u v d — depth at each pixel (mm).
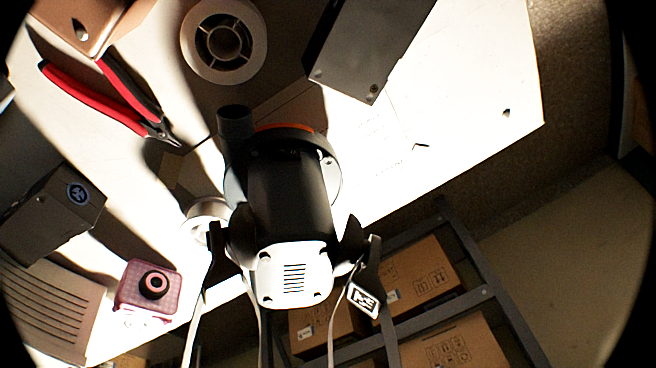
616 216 1286
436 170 326
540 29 985
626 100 1117
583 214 1398
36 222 232
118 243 318
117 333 447
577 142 1399
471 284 1542
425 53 238
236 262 155
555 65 1092
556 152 1418
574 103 1232
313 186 199
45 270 300
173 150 257
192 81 223
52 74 186
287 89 239
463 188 1466
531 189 1574
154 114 222
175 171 270
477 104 278
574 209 1441
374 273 154
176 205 297
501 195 1557
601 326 1074
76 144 236
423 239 1422
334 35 182
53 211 229
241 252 157
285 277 185
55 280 304
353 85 205
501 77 263
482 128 298
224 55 196
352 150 288
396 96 260
